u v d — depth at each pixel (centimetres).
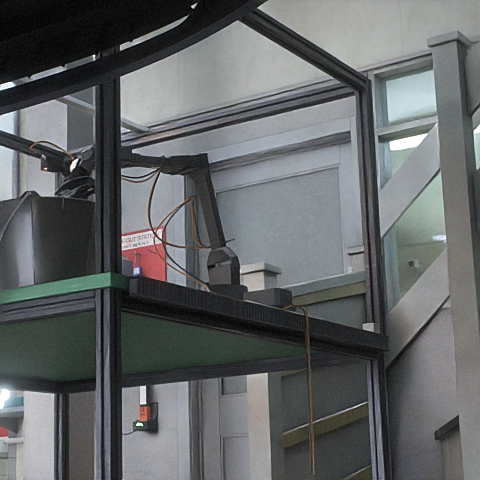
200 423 542.9
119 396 238.0
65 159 424.3
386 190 498.9
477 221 376.2
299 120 534.2
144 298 245.2
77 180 281.8
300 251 532.9
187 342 321.9
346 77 350.3
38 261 270.5
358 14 526.0
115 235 244.2
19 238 271.7
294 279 532.1
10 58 236.2
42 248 270.7
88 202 275.3
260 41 554.6
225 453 536.4
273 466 403.6
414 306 482.2
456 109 381.9
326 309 458.8
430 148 490.5
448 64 386.4
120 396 238.3
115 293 242.7
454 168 378.7
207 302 263.6
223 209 561.6
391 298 496.9
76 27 204.6
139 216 578.3
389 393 485.1
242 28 562.1
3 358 342.1
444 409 470.2
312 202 533.8
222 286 306.7
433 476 467.9
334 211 526.3
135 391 560.8
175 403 546.2
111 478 232.1
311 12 540.8
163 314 255.0
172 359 356.2
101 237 243.2
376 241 349.5
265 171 549.3
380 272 348.9
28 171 470.6
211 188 313.7
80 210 274.3
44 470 438.3
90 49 220.5
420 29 506.6
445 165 380.7
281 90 541.3
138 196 580.9
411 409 478.3
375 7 521.5
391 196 497.1
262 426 407.1
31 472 441.8
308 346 291.8
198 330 301.5
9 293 254.7
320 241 527.8
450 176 379.0
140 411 549.6
